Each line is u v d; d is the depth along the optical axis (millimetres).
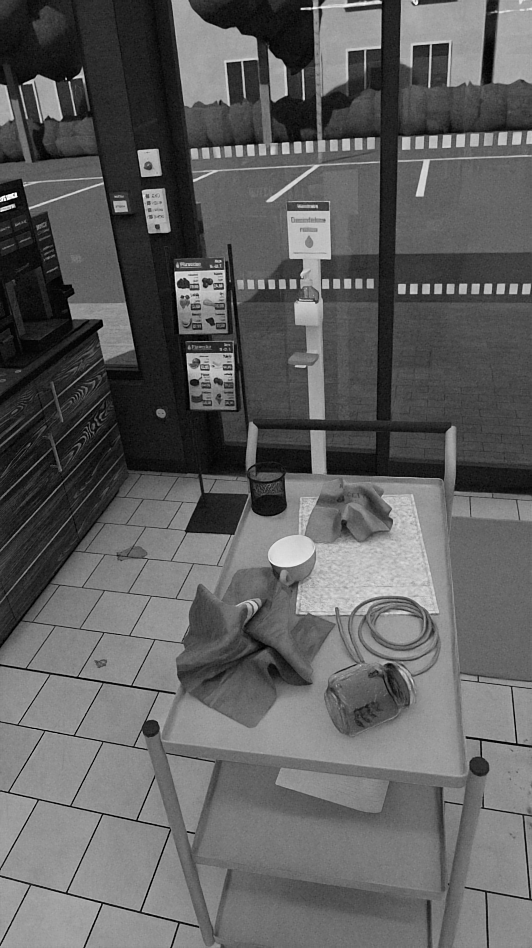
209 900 1575
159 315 2911
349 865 1106
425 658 1071
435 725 960
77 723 2062
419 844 1127
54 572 2581
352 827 1163
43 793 1857
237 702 1018
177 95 2514
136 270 2821
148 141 2520
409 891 1051
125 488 3274
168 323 2922
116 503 3161
